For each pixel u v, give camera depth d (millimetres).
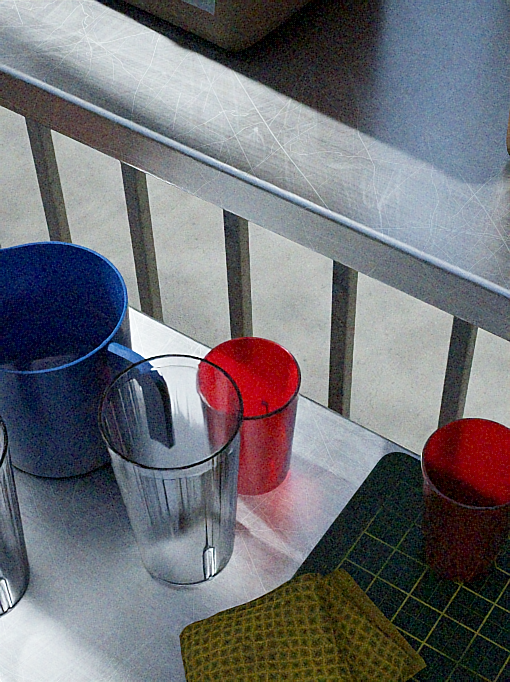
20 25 564
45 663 819
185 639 799
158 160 522
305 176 495
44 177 1131
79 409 852
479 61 540
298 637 771
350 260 492
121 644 826
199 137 512
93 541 877
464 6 566
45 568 864
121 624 836
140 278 1150
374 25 558
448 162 499
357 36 553
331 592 806
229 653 771
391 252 474
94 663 818
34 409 842
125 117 521
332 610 800
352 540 871
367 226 477
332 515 887
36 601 848
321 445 926
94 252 878
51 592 852
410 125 514
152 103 526
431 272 468
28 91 544
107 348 826
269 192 493
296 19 562
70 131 545
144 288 1157
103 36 557
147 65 543
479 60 541
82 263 894
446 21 559
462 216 479
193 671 778
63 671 815
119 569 863
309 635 771
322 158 502
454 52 545
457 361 960
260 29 536
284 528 881
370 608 826
